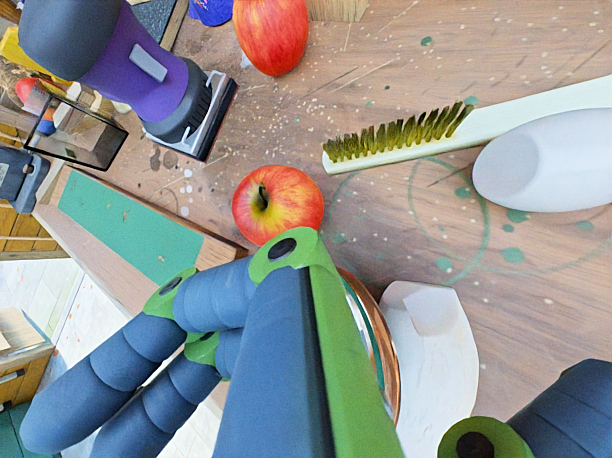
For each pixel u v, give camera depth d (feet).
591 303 0.307
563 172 0.233
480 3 0.435
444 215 0.398
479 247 0.369
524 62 0.388
